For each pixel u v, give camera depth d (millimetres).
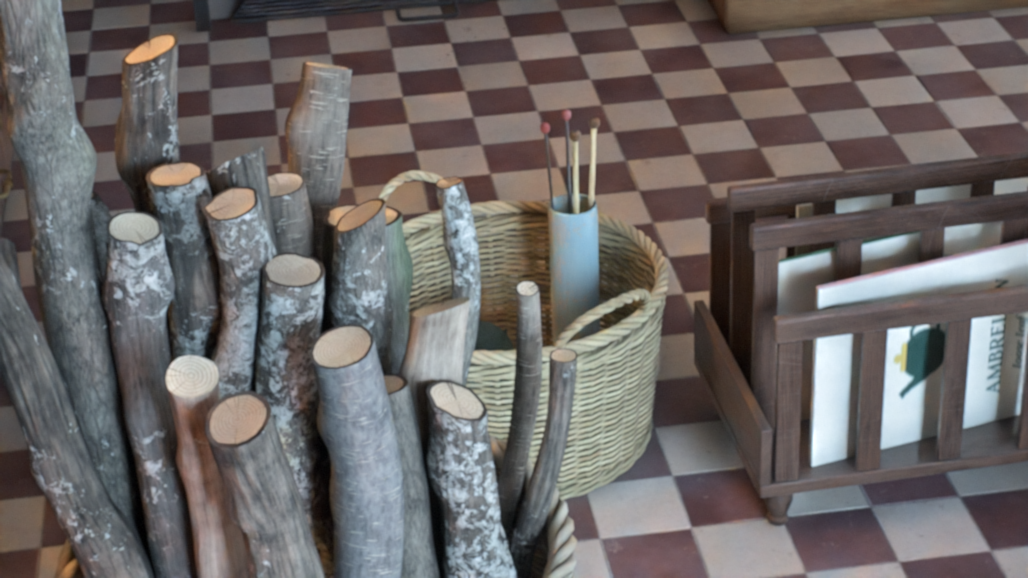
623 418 2265
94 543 1491
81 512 1488
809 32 3395
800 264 2157
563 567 1576
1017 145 2997
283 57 3388
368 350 1419
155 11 3589
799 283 2168
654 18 3473
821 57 3304
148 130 1517
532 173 2978
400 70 3322
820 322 2069
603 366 2192
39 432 1465
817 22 3409
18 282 1469
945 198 2300
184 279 1518
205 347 1556
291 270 1479
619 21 3467
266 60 3380
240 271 1476
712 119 3115
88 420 1513
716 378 2294
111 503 1504
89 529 1491
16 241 2855
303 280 1471
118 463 1536
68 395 1480
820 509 2235
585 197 2351
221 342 1525
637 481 2295
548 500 1621
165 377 1501
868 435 2152
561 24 3466
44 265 1470
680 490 2276
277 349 1490
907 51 3311
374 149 3068
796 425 2129
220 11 3577
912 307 2080
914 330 2147
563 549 1595
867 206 2267
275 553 1418
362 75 3313
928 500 2243
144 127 1517
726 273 2339
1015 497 2241
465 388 1531
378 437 1455
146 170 1525
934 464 2182
